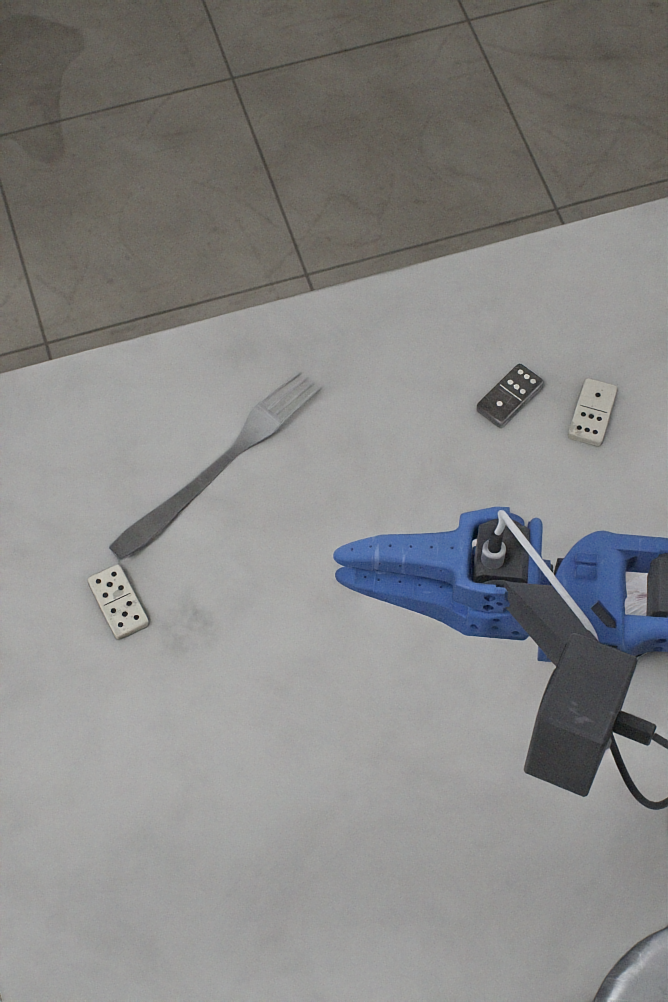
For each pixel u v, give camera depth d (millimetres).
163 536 1201
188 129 2318
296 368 1263
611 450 1231
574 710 784
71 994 1059
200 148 2304
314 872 1093
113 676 1154
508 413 1236
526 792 1116
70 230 2243
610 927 1077
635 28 2397
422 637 1166
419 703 1144
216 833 1105
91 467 1226
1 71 2365
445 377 1259
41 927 1078
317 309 1287
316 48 2382
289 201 2263
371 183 2276
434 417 1244
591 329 1278
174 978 1063
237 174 2284
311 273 2211
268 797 1115
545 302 1289
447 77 2358
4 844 1102
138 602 1170
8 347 2162
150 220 2250
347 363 1265
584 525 1204
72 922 1079
